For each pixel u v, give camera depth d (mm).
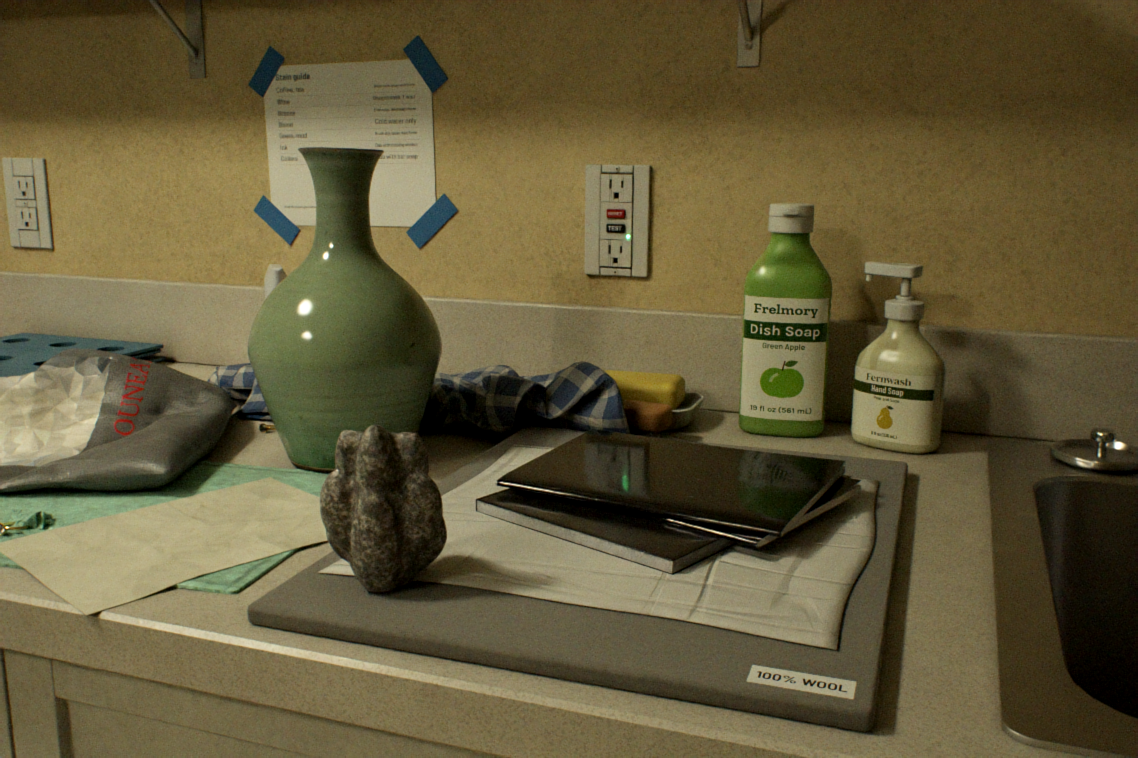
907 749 480
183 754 659
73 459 828
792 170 1043
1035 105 959
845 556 671
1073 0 932
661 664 532
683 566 650
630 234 1107
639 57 1074
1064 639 896
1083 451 929
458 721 542
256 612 596
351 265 857
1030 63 953
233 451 944
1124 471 878
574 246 1138
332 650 571
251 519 762
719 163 1067
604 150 1106
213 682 595
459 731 543
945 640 587
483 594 614
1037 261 983
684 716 507
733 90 1048
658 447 833
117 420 933
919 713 511
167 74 1275
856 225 1033
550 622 578
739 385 1085
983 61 966
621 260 1115
